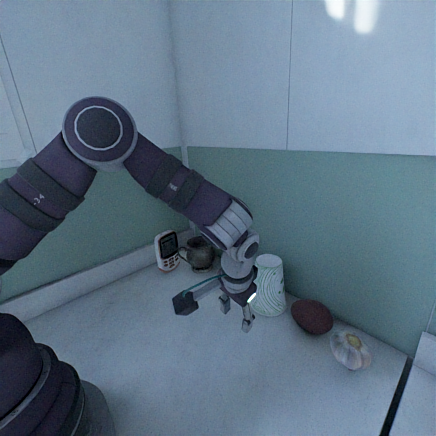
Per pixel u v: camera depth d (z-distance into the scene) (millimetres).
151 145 223
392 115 327
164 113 650
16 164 465
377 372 373
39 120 474
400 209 347
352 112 361
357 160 371
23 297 507
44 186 193
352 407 330
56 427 231
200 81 581
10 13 416
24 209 189
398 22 297
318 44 370
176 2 568
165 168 221
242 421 322
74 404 254
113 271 631
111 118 197
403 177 334
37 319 524
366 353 333
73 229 555
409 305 373
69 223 547
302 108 416
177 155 701
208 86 566
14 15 420
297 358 402
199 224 240
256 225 570
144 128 621
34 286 527
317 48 373
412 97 307
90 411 302
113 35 529
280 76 429
